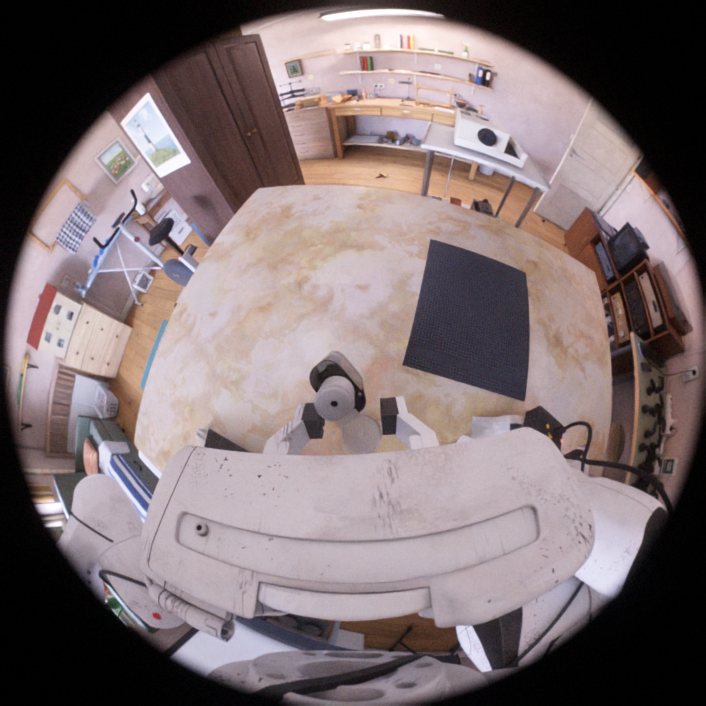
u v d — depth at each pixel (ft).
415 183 6.301
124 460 3.191
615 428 2.236
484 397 1.566
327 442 1.589
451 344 1.698
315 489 0.239
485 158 1.504
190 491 0.220
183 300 2.141
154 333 5.570
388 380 1.677
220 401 1.747
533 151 4.492
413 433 0.350
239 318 1.957
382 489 0.233
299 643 0.993
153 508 0.179
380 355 1.735
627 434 2.399
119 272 5.099
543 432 0.671
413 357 1.698
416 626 2.580
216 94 1.364
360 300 1.881
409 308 1.823
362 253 2.027
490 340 1.675
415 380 1.658
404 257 1.976
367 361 1.731
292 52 2.485
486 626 0.187
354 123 6.461
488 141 1.255
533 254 1.905
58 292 2.199
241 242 2.279
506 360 1.615
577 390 1.453
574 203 4.092
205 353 1.896
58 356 2.560
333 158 7.351
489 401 1.553
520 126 3.732
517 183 6.338
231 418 1.697
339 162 7.167
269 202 2.478
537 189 1.484
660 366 1.443
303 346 1.812
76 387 3.596
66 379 3.238
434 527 0.181
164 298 5.951
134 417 4.804
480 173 6.521
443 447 0.277
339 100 4.514
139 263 5.972
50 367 2.481
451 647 2.001
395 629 2.606
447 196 5.999
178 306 2.127
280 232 2.240
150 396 1.839
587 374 1.473
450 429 1.531
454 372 1.636
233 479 0.248
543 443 0.231
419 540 0.177
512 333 1.672
